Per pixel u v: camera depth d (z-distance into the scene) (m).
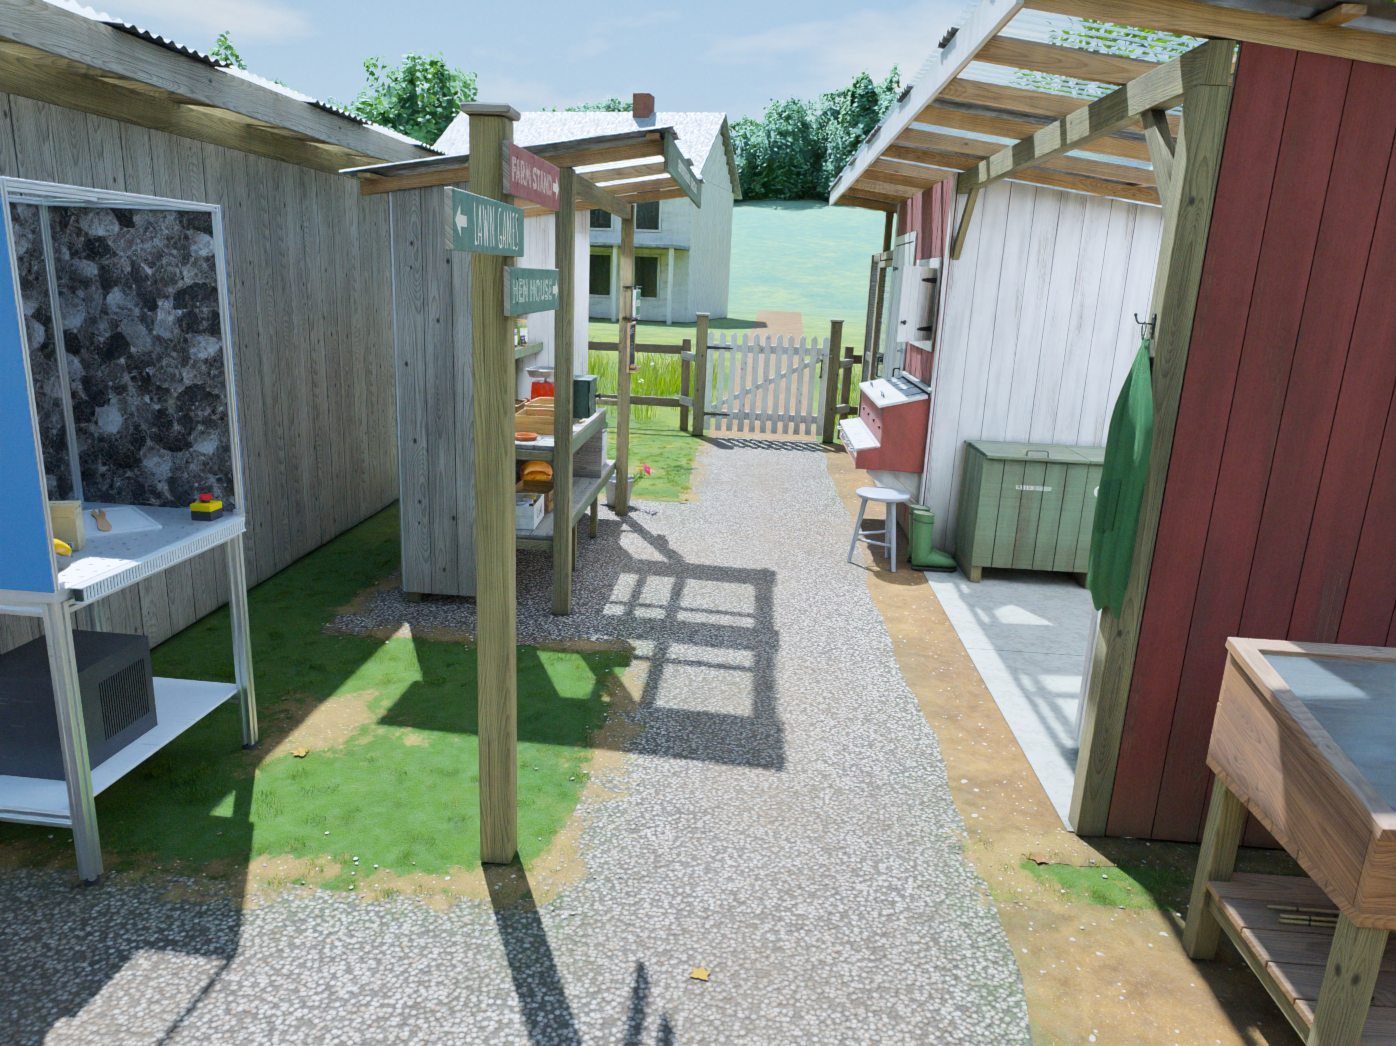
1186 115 2.548
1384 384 2.635
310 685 3.895
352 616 4.672
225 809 2.994
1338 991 1.895
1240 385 2.663
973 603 5.249
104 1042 2.088
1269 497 2.735
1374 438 2.673
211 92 3.929
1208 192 2.545
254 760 3.294
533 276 2.557
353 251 5.964
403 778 3.220
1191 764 2.956
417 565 4.832
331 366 5.751
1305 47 2.442
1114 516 2.759
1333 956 1.917
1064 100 3.631
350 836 2.881
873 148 5.391
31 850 2.743
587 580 5.374
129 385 3.118
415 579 4.852
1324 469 2.704
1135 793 2.994
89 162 3.598
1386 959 2.171
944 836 3.013
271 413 5.066
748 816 3.078
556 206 2.789
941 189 6.037
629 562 5.745
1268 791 2.148
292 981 2.289
